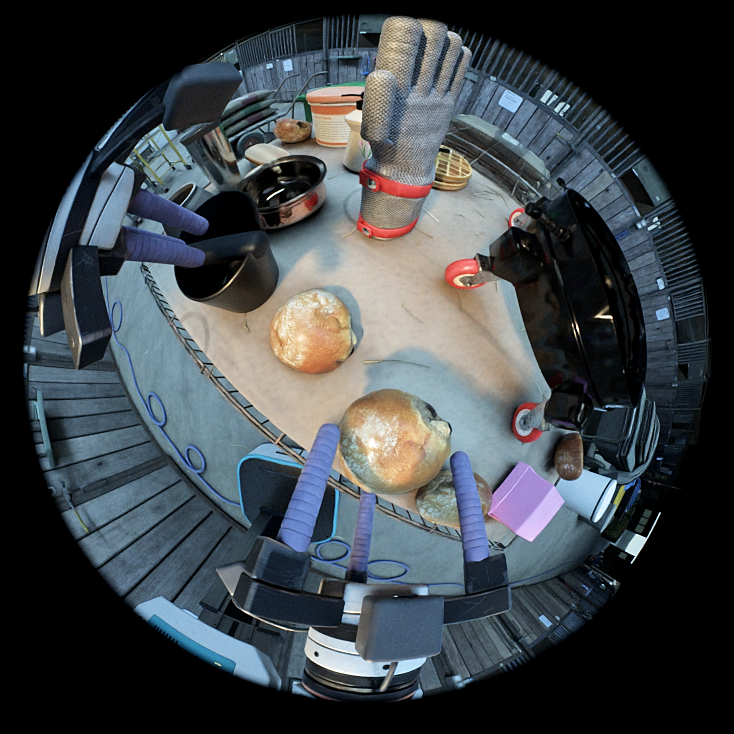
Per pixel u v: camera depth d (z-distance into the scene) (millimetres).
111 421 536
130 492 353
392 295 259
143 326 934
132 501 324
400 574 929
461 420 253
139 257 52
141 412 878
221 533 686
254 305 229
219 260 156
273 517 655
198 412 943
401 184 155
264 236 154
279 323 191
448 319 262
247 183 198
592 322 97
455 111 953
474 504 96
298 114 1254
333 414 242
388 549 952
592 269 81
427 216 276
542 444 261
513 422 250
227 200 141
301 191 258
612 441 597
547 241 124
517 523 156
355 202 269
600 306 84
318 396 242
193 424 932
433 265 268
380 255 263
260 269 183
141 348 920
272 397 238
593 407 130
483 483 177
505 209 299
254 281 186
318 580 789
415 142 106
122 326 900
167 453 881
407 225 242
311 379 243
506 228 291
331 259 257
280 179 239
